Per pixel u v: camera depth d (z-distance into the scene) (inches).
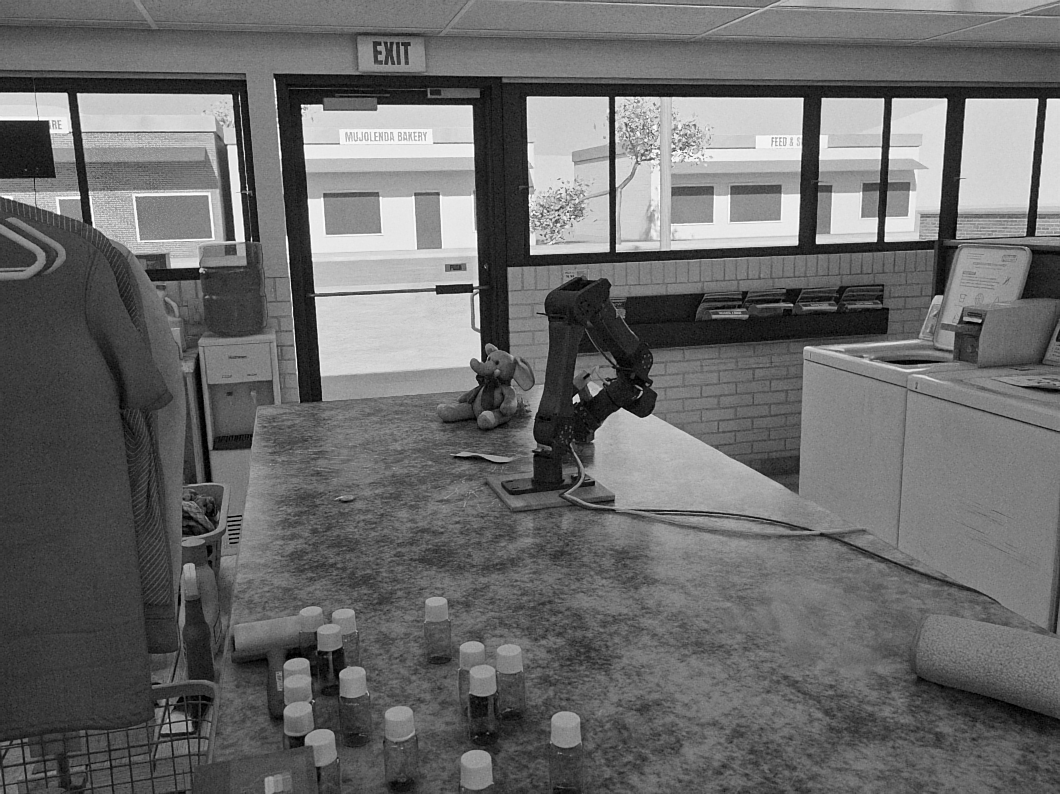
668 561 60.37
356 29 157.75
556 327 74.12
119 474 46.87
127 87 154.94
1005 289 131.68
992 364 123.50
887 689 44.01
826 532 64.44
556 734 35.88
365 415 105.72
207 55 155.67
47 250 39.57
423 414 105.50
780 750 39.33
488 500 73.87
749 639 49.35
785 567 58.92
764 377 194.67
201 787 31.32
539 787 37.21
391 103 170.83
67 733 62.33
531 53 169.34
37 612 47.38
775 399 196.42
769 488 75.20
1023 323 123.51
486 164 177.08
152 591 51.63
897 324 200.63
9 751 103.16
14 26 147.75
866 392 129.40
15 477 45.73
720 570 58.69
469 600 55.11
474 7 142.99
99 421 45.98
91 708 48.72
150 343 54.73
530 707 43.17
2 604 46.68
